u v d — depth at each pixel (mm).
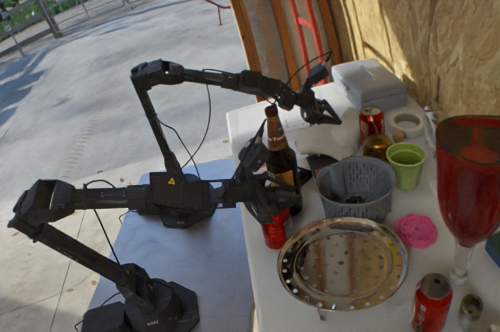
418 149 838
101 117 3773
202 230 1162
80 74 5102
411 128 979
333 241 782
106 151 3226
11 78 6637
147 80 937
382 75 1102
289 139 1164
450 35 811
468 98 803
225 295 967
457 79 825
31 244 2639
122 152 3117
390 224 825
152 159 2880
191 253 1110
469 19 760
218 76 977
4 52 8066
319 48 1333
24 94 5429
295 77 2023
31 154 3734
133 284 861
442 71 883
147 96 1009
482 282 648
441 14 829
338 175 884
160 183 716
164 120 3260
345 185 917
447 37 822
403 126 1034
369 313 706
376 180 872
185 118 3156
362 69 1161
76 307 2071
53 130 3975
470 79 778
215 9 5335
